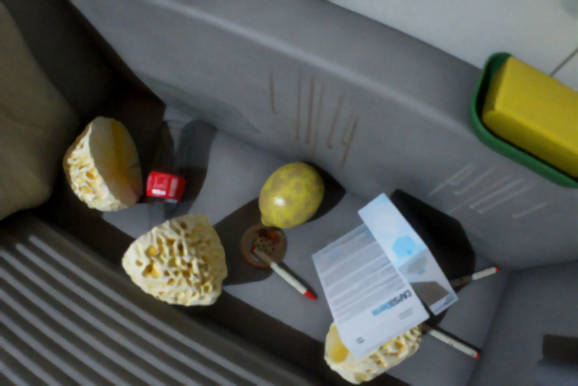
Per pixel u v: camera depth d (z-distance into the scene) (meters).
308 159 0.483
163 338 0.380
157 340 0.374
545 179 0.266
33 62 0.384
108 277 0.415
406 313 0.341
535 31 0.232
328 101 0.329
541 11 0.216
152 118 0.555
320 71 0.292
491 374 0.409
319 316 0.476
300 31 0.292
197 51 0.357
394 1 0.275
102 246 0.497
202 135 0.547
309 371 0.455
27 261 0.393
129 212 0.512
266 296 0.482
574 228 0.303
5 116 0.376
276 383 0.379
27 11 0.348
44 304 0.360
